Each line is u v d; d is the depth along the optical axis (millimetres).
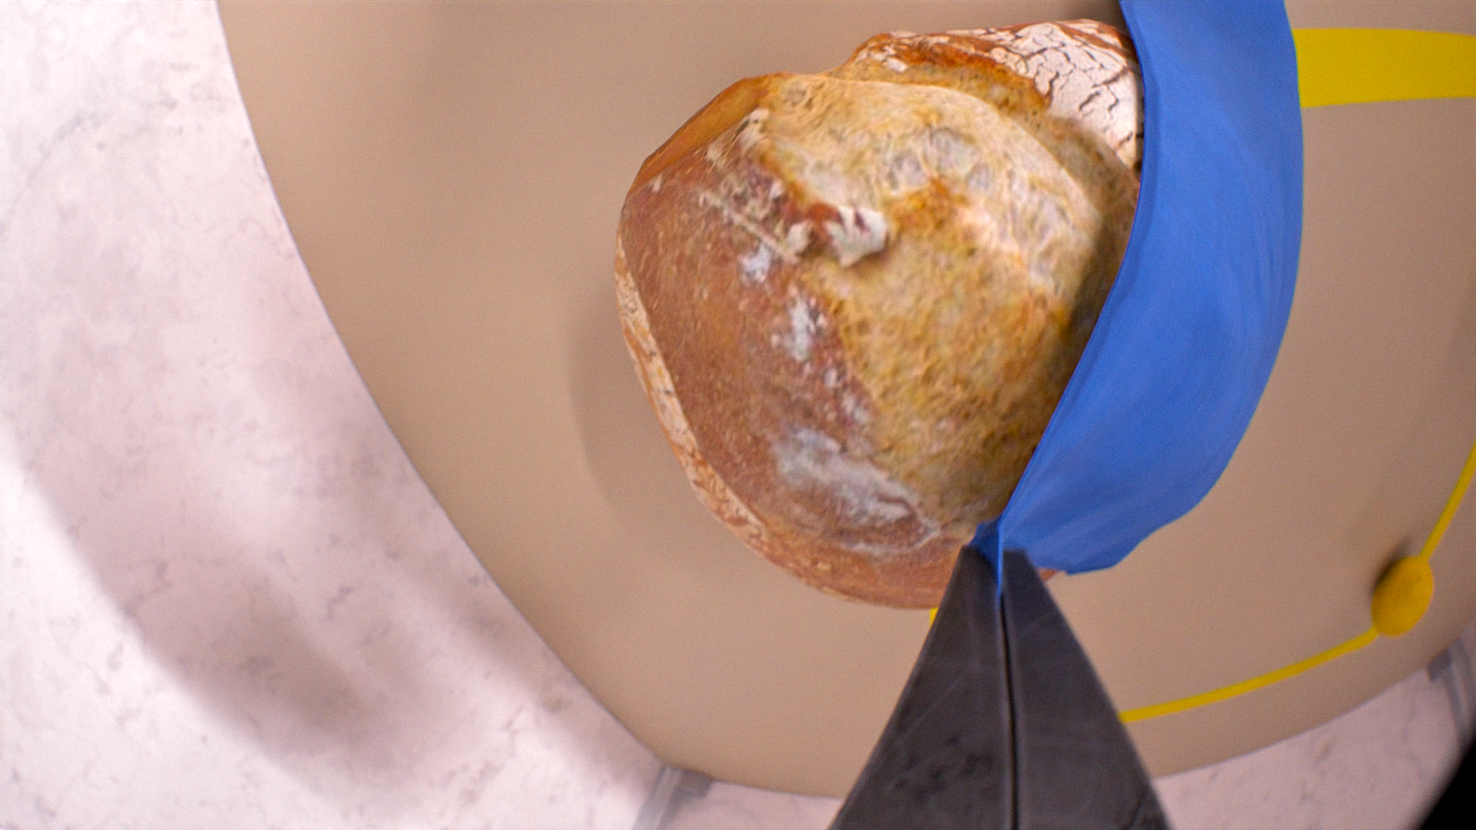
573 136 200
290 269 293
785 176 99
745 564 279
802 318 99
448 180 230
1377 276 98
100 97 169
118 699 123
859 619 273
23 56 114
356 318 303
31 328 133
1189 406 75
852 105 105
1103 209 82
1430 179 68
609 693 447
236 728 180
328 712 240
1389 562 120
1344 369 118
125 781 99
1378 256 96
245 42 239
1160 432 76
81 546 138
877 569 114
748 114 113
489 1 184
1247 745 228
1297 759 176
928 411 91
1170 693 227
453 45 198
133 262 195
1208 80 90
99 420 166
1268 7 82
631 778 480
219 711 176
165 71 208
